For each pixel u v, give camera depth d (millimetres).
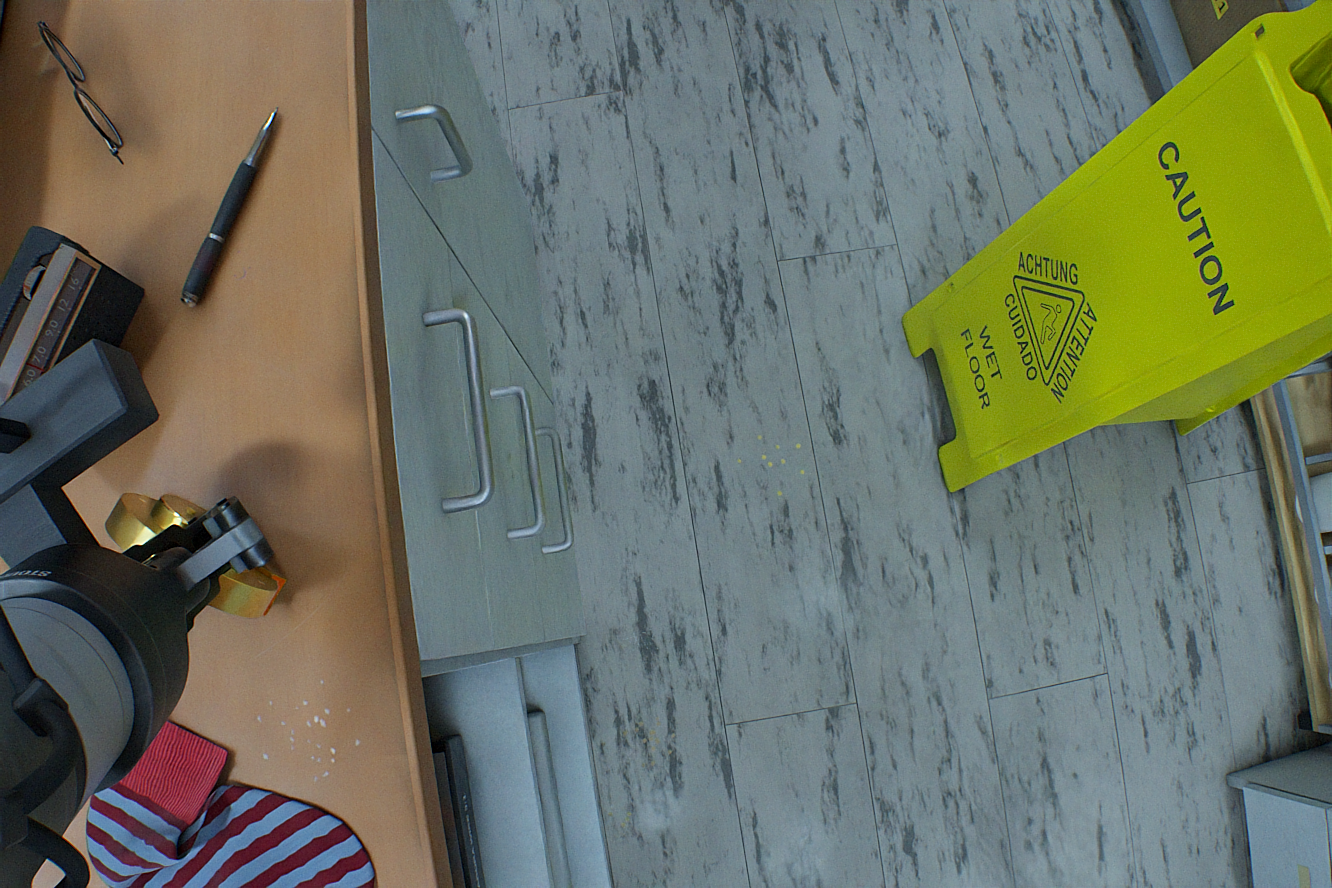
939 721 1334
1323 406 1342
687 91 1534
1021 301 1100
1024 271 1081
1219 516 1374
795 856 1305
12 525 295
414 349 598
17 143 541
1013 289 1112
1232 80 704
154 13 555
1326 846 1007
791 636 1366
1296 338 875
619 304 1468
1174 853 1279
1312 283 669
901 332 1445
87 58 551
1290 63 646
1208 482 1385
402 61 668
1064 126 1504
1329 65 723
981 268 1188
